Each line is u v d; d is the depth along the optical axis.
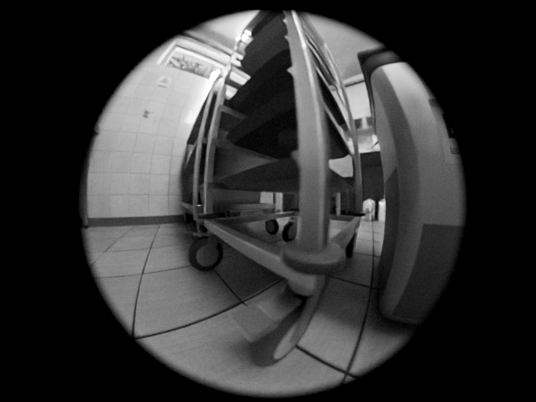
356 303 0.199
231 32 0.756
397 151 0.144
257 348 0.074
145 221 0.783
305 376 0.067
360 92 1.470
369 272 0.311
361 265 0.366
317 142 0.099
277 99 0.195
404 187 0.139
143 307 0.128
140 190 0.744
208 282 0.289
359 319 0.152
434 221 0.093
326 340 0.126
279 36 0.207
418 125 0.094
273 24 0.196
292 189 0.410
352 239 0.404
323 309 0.204
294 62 0.106
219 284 0.289
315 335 0.141
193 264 0.308
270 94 0.294
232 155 0.663
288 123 0.255
